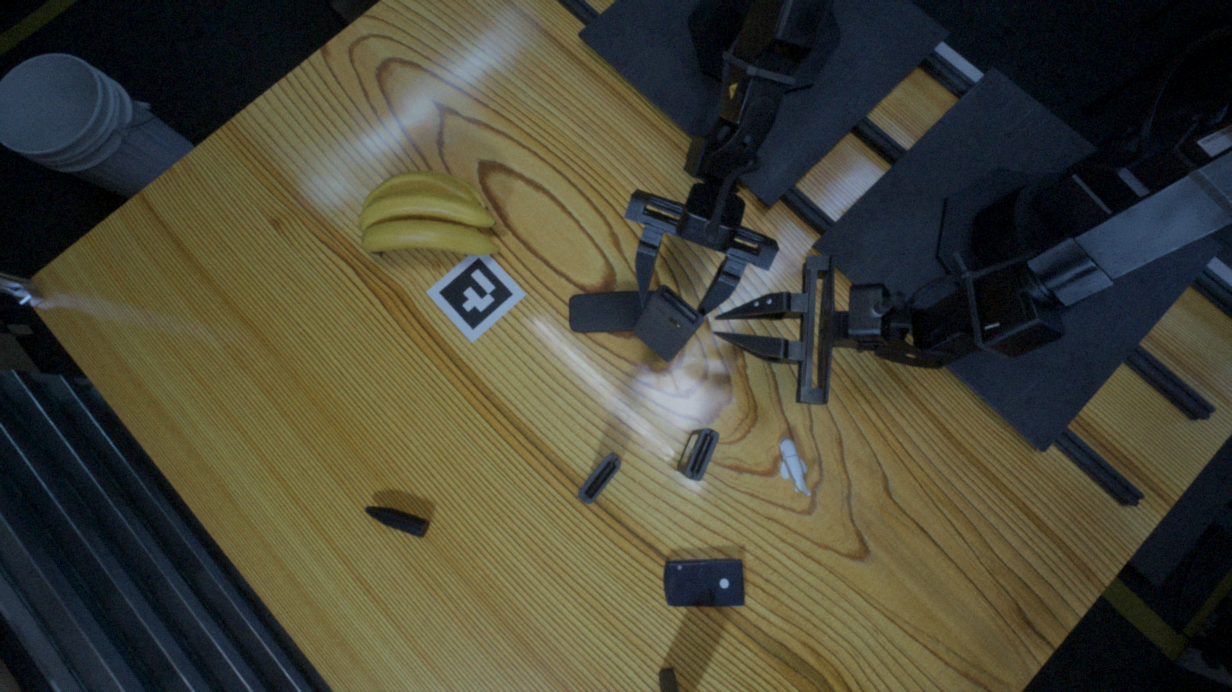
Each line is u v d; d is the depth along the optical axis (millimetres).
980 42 1807
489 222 680
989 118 723
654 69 744
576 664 628
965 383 660
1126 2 1828
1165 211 358
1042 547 645
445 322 708
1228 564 1489
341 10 1634
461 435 680
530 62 779
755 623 634
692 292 711
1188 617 1466
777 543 650
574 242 726
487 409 686
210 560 876
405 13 798
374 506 651
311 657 634
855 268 687
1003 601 635
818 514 656
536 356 698
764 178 712
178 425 687
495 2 799
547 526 658
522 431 680
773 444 672
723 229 403
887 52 744
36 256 1711
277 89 777
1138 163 504
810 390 512
